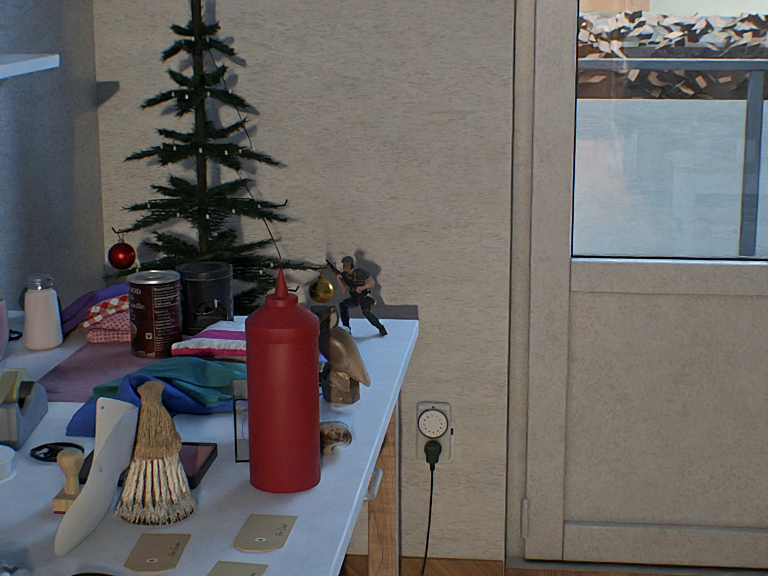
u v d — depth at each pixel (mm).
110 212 2947
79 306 2140
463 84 2804
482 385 2941
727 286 2935
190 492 1470
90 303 2134
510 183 2843
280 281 1494
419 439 2926
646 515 3097
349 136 2854
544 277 2974
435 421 2902
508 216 2854
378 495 2247
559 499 3083
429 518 2933
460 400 2954
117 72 2877
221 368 1875
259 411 1499
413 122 2833
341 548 1383
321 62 2826
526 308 3016
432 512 3018
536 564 3112
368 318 2144
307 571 1321
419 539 3036
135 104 2888
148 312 2012
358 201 2882
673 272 2941
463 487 2997
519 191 2961
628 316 3000
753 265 2919
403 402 2969
